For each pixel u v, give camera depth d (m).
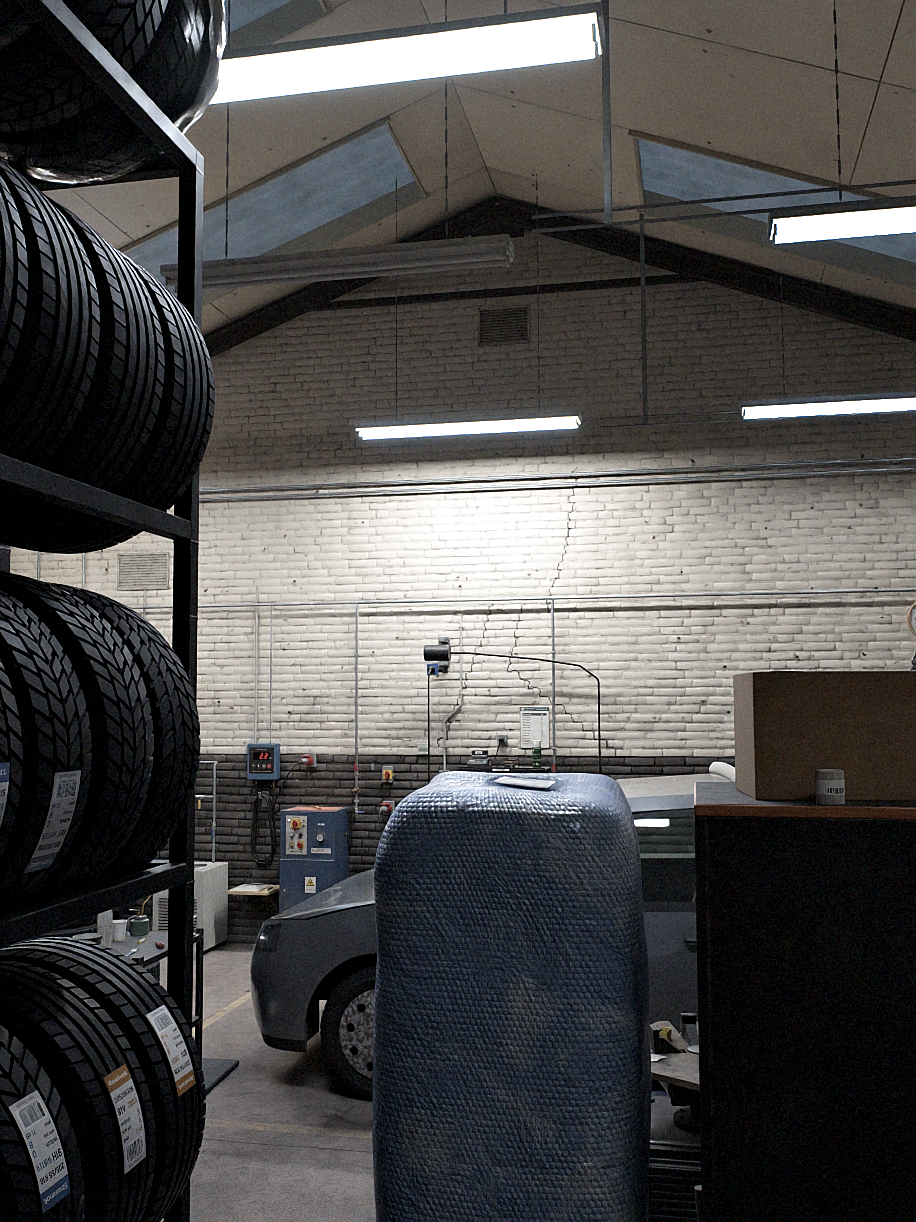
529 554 8.544
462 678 8.575
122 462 2.070
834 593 8.070
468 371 8.746
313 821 8.344
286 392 9.041
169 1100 2.074
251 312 8.867
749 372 8.308
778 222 4.511
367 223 8.186
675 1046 3.446
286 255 4.924
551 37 3.199
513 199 8.483
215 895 8.524
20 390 1.723
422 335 8.843
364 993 5.299
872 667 7.982
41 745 1.692
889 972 1.637
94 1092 1.875
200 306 2.435
